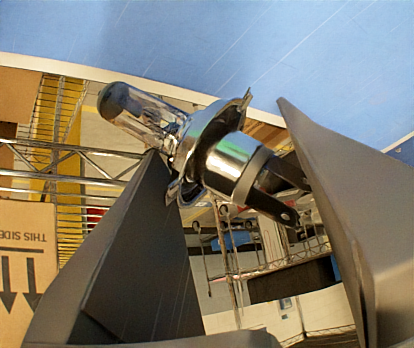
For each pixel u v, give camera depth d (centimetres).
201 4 15.2
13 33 13.4
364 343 6.4
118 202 9.1
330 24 17.6
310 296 498.9
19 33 13.5
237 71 21.0
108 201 286.6
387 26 17.9
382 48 20.1
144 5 14.5
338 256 7.5
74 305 5.9
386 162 5.3
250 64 20.5
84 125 172.2
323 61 21.1
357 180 5.3
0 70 42.0
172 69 19.7
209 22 16.5
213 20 16.4
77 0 13.0
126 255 7.9
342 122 30.4
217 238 370.7
